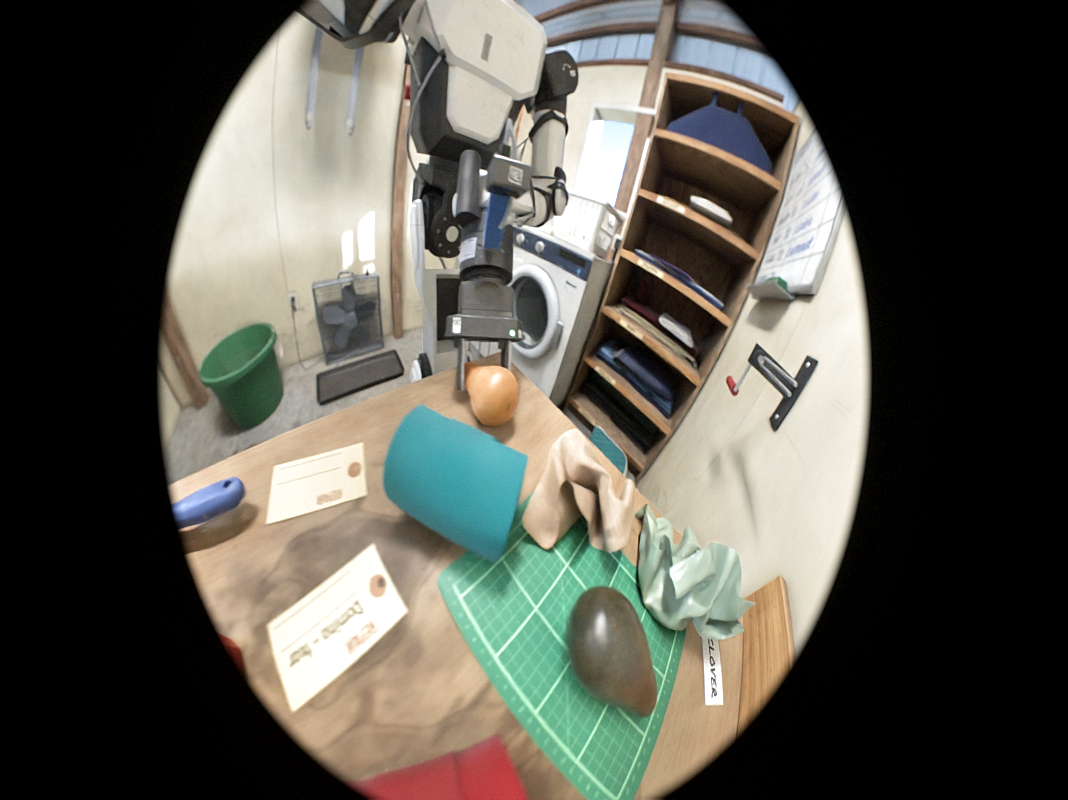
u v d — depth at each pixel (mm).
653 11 634
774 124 318
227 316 620
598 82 1173
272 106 386
